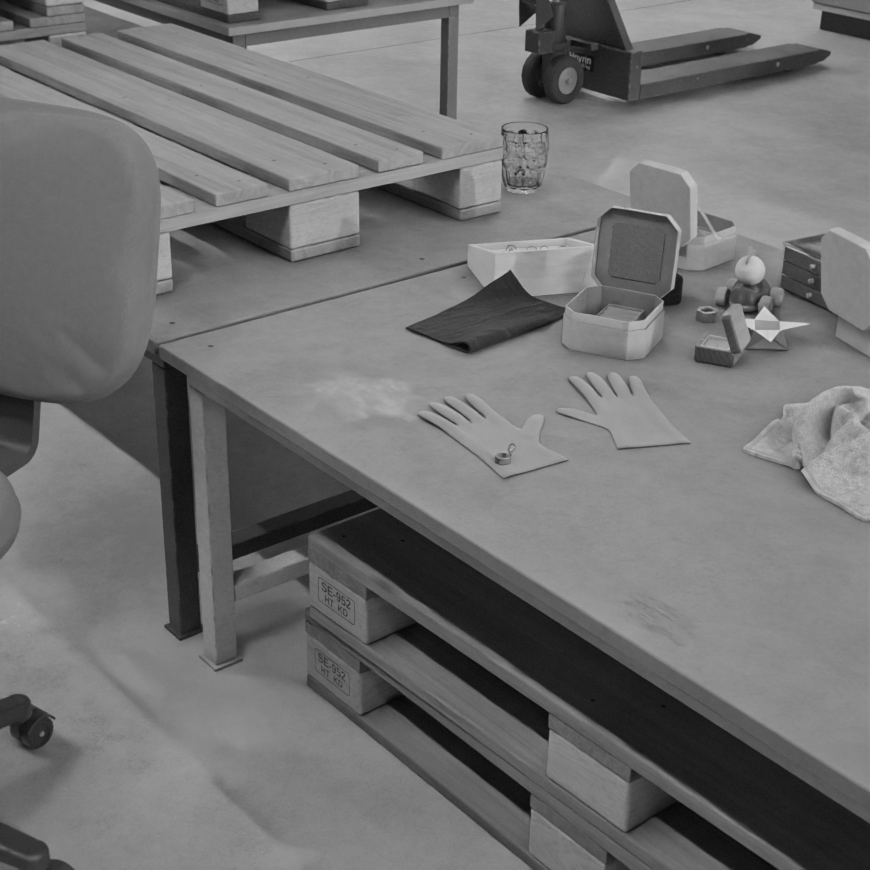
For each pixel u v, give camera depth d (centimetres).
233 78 324.1
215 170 260.5
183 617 257.4
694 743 189.1
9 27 364.9
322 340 233.1
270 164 264.3
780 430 205.2
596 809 195.3
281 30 429.4
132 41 353.8
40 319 210.2
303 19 429.2
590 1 581.3
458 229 280.7
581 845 199.9
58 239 206.7
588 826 197.6
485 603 216.5
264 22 423.0
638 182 261.4
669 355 230.8
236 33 417.2
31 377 213.6
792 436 203.6
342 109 298.2
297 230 261.4
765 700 153.4
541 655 205.3
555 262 250.0
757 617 166.9
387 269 261.2
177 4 438.4
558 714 196.2
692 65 609.7
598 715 193.7
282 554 256.4
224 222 277.1
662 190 258.2
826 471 193.0
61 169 205.2
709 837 192.2
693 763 185.6
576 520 185.2
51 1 369.2
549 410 212.7
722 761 186.1
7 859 198.5
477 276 258.0
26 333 211.5
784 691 154.8
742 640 162.9
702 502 189.9
